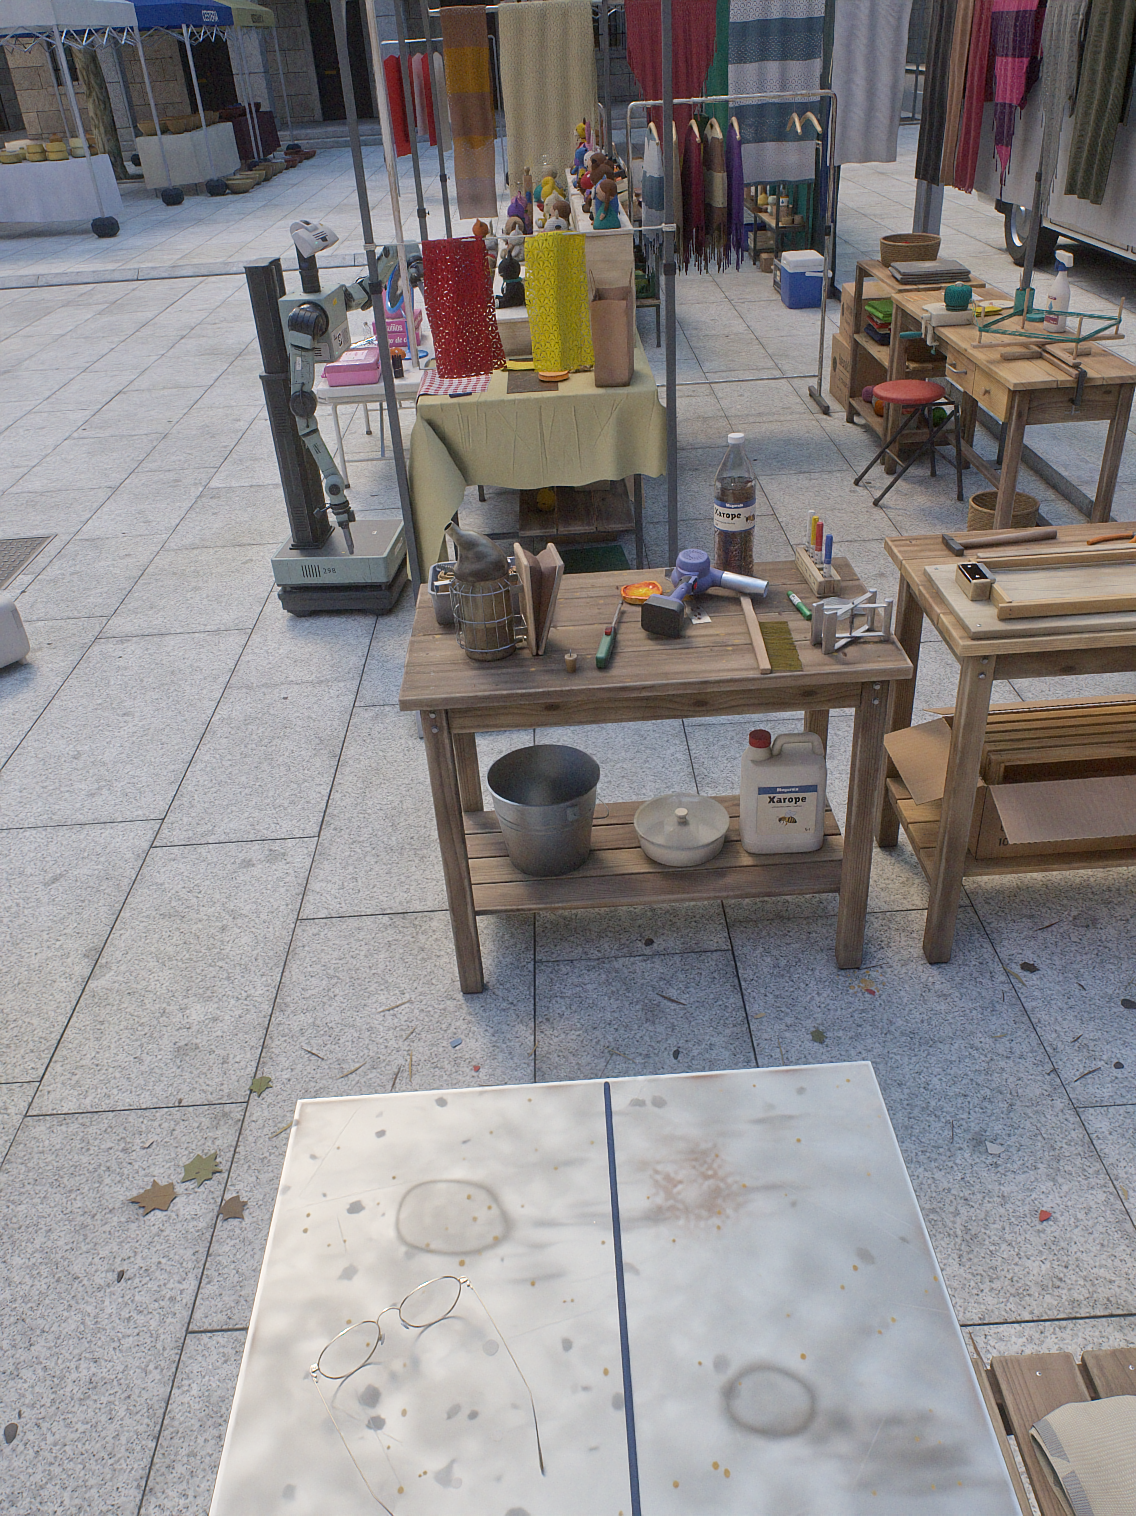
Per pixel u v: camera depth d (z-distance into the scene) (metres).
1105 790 2.428
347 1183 1.028
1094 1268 1.956
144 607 4.532
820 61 5.790
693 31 5.709
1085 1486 1.259
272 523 5.257
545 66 5.768
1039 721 2.576
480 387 3.771
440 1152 1.051
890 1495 0.788
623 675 2.191
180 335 8.914
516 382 3.795
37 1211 2.171
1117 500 4.657
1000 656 2.194
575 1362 0.878
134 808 3.320
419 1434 0.839
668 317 3.490
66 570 4.910
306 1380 0.878
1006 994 2.507
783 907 2.793
